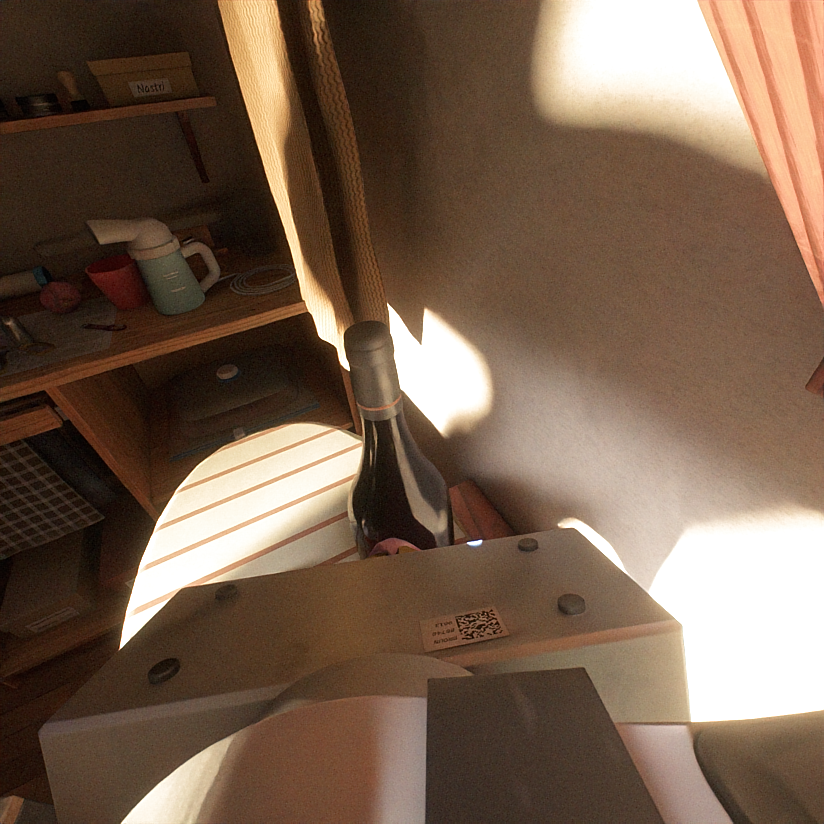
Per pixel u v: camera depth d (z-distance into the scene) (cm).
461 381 50.1
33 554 130.8
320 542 48.3
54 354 84.4
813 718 5.6
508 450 45.5
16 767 105.8
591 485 34.3
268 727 5.4
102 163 109.3
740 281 18.9
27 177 104.4
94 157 108.0
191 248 92.8
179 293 91.5
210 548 48.8
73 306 97.1
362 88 46.0
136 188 115.2
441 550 13.6
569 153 24.7
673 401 24.4
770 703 25.9
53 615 120.9
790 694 24.3
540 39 23.8
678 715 8.8
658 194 20.9
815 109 5.8
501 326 38.0
